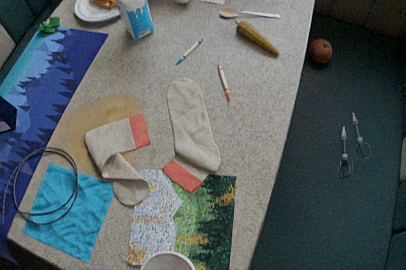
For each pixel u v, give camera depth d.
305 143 0.937
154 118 0.669
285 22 0.761
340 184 0.877
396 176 0.871
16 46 1.211
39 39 0.789
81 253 0.561
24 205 0.606
